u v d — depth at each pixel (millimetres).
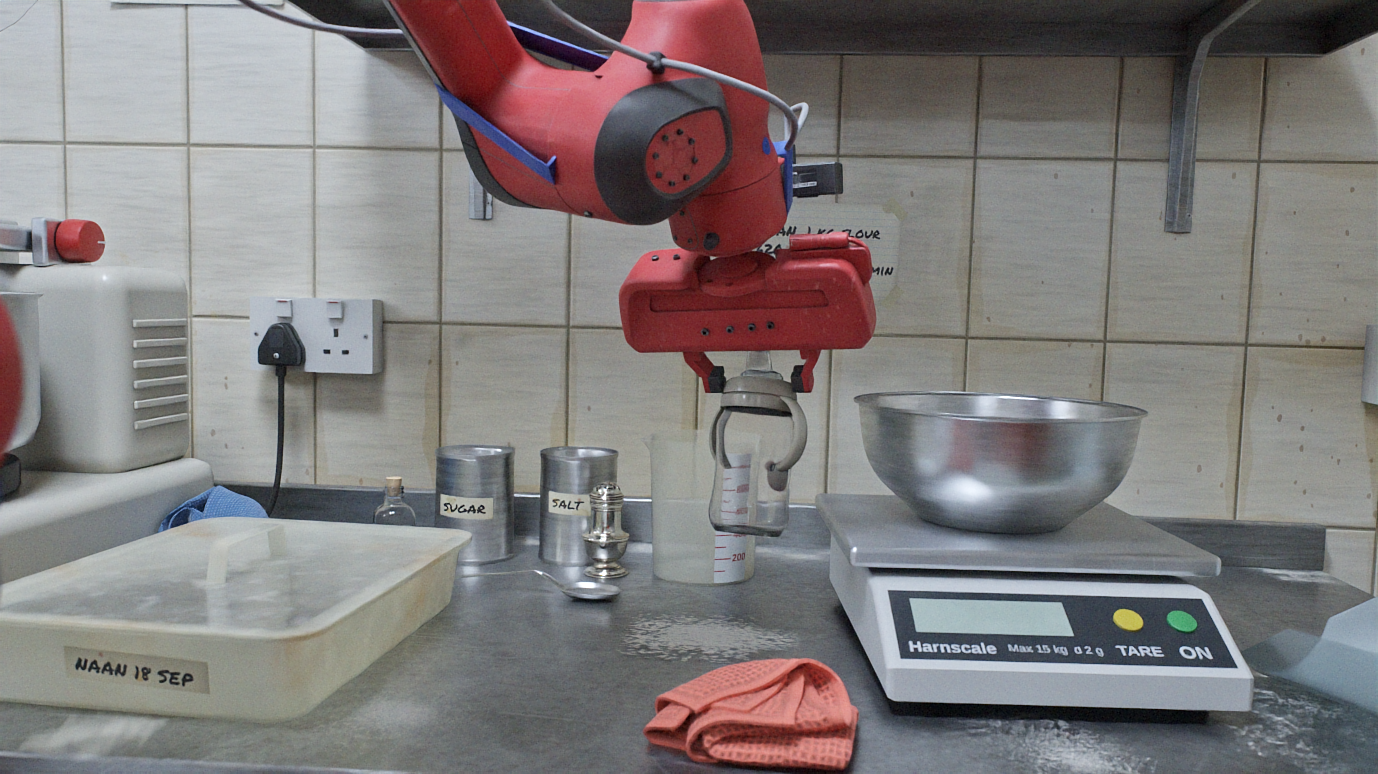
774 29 1206
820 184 889
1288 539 1194
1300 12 1123
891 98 1215
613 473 1148
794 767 651
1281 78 1182
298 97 1268
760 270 822
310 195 1275
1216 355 1209
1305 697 795
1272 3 1093
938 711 748
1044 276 1217
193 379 1305
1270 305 1201
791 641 894
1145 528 910
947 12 1152
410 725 701
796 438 839
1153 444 1222
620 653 853
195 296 1296
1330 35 1148
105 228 1298
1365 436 1204
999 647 747
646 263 852
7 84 1294
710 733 651
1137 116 1196
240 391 1301
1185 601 787
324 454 1299
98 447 1043
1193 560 810
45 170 1298
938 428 832
